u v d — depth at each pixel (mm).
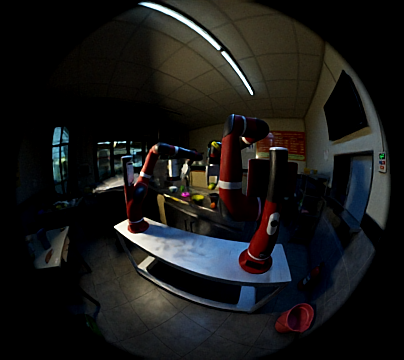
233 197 451
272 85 1092
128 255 792
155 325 273
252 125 404
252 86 1287
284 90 1098
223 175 456
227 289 629
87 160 1766
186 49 591
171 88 1455
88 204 1858
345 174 1033
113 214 1105
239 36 331
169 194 1455
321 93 524
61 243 258
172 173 1761
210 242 674
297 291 427
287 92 1116
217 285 686
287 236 1467
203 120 3347
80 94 583
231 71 1000
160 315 409
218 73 1082
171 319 387
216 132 3796
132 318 262
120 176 1464
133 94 1360
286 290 522
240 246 610
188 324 352
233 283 371
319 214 948
